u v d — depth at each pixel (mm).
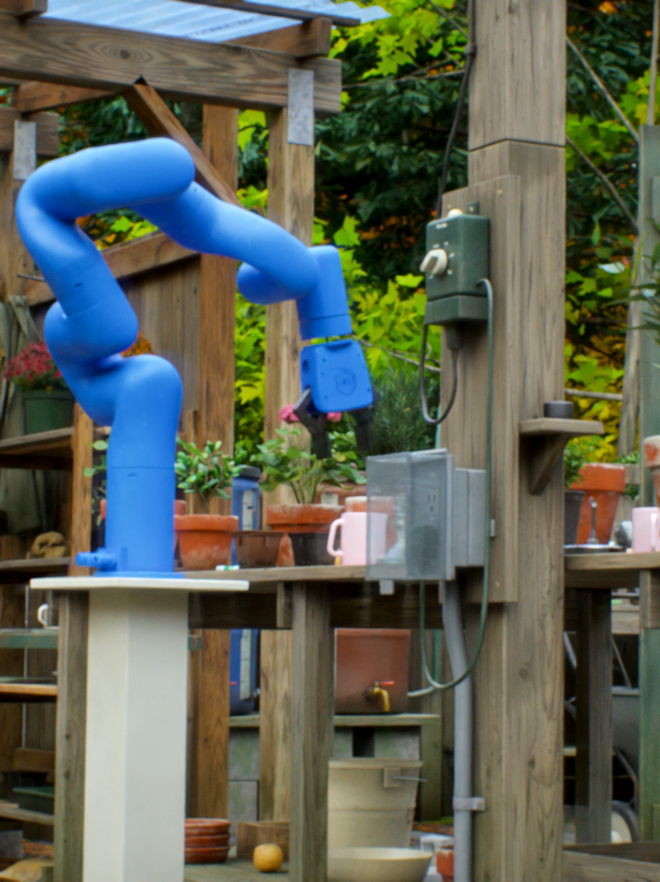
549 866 2793
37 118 7550
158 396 3235
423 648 2779
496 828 2777
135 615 3194
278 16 5807
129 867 3163
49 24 5562
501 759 2776
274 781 5713
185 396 6478
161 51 5701
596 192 22202
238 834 4248
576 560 2834
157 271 6683
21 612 7402
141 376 3229
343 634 8479
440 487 2786
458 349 2831
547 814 2797
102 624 3235
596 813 3696
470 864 2808
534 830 2787
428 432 24131
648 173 5590
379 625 3575
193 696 6187
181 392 3269
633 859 3229
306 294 3361
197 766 6087
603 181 17745
